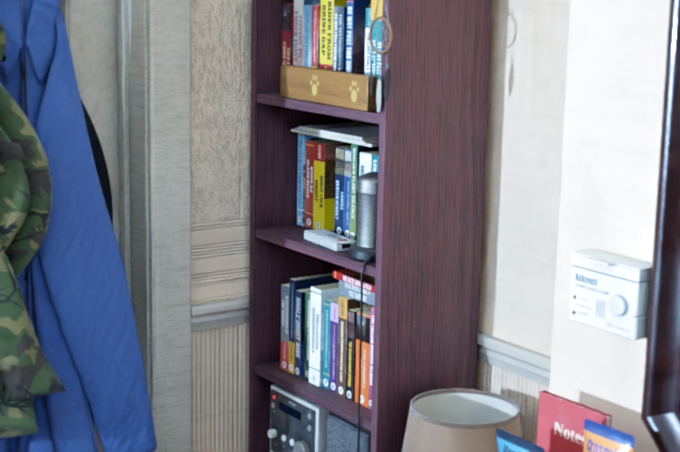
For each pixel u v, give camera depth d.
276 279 2.672
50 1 2.219
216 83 2.566
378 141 2.422
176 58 2.482
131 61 2.514
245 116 2.617
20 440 2.345
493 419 2.357
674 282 1.386
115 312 2.362
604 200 1.490
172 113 2.498
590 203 1.509
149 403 2.428
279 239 2.547
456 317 2.394
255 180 2.601
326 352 2.523
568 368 1.565
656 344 1.407
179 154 2.521
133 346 2.390
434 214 2.320
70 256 2.299
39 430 2.349
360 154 2.465
